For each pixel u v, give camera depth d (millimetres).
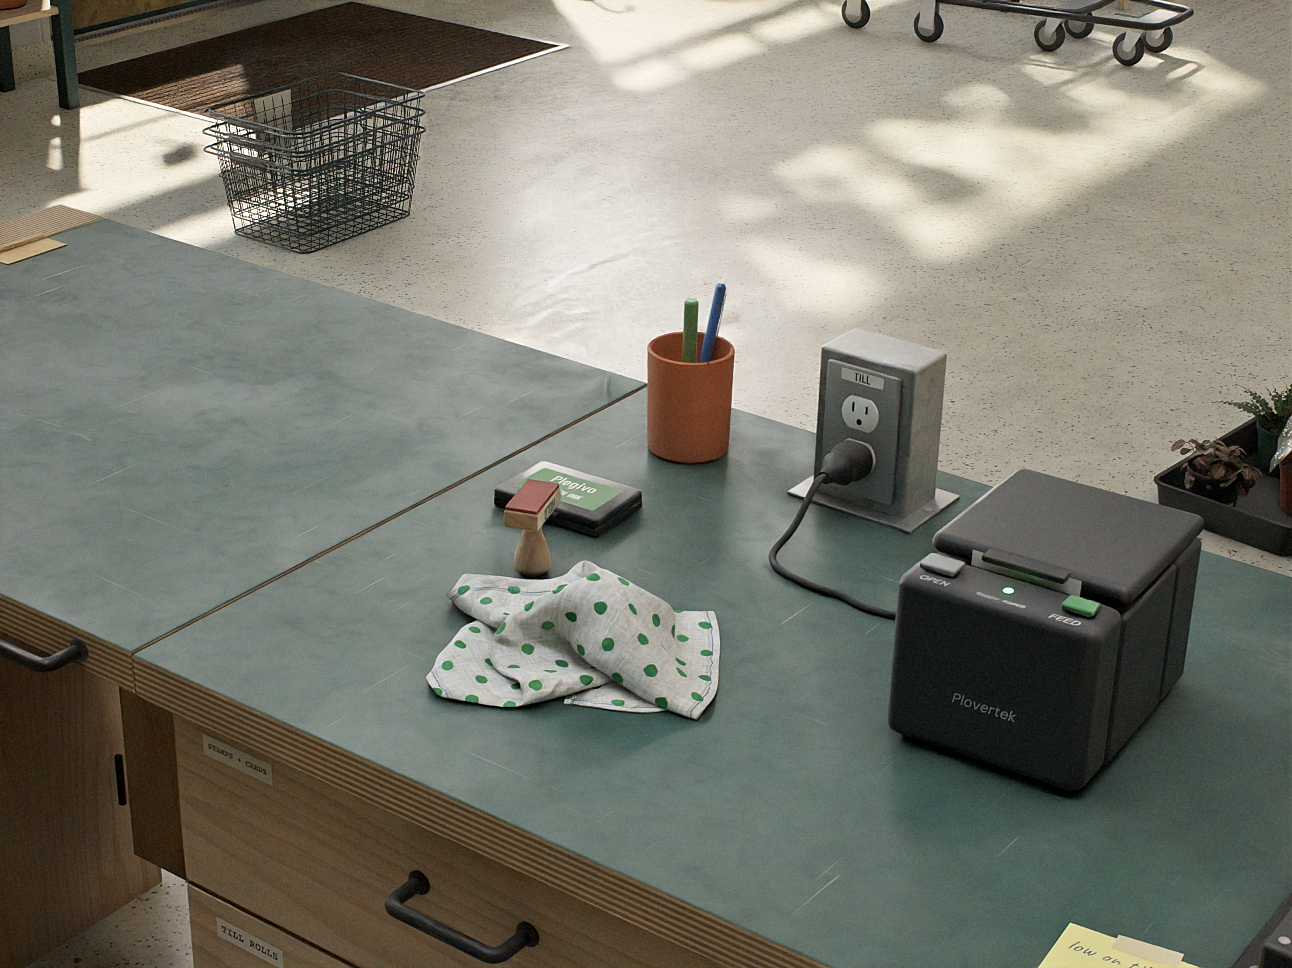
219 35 6745
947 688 1511
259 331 2210
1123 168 5759
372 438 1987
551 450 1973
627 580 1757
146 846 2772
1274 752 1550
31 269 2352
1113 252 5175
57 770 2684
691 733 1556
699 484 1917
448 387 2094
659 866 1413
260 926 1686
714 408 1935
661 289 4891
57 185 5442
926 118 6129
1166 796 1498
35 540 1796
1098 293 4929
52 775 2680
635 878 1401
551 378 2119
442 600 1721
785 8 7227
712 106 6188
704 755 1531
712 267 5024
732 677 1626
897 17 7152
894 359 1825
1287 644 1688
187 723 1653
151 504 1859
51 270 2351
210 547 1792
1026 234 5275
